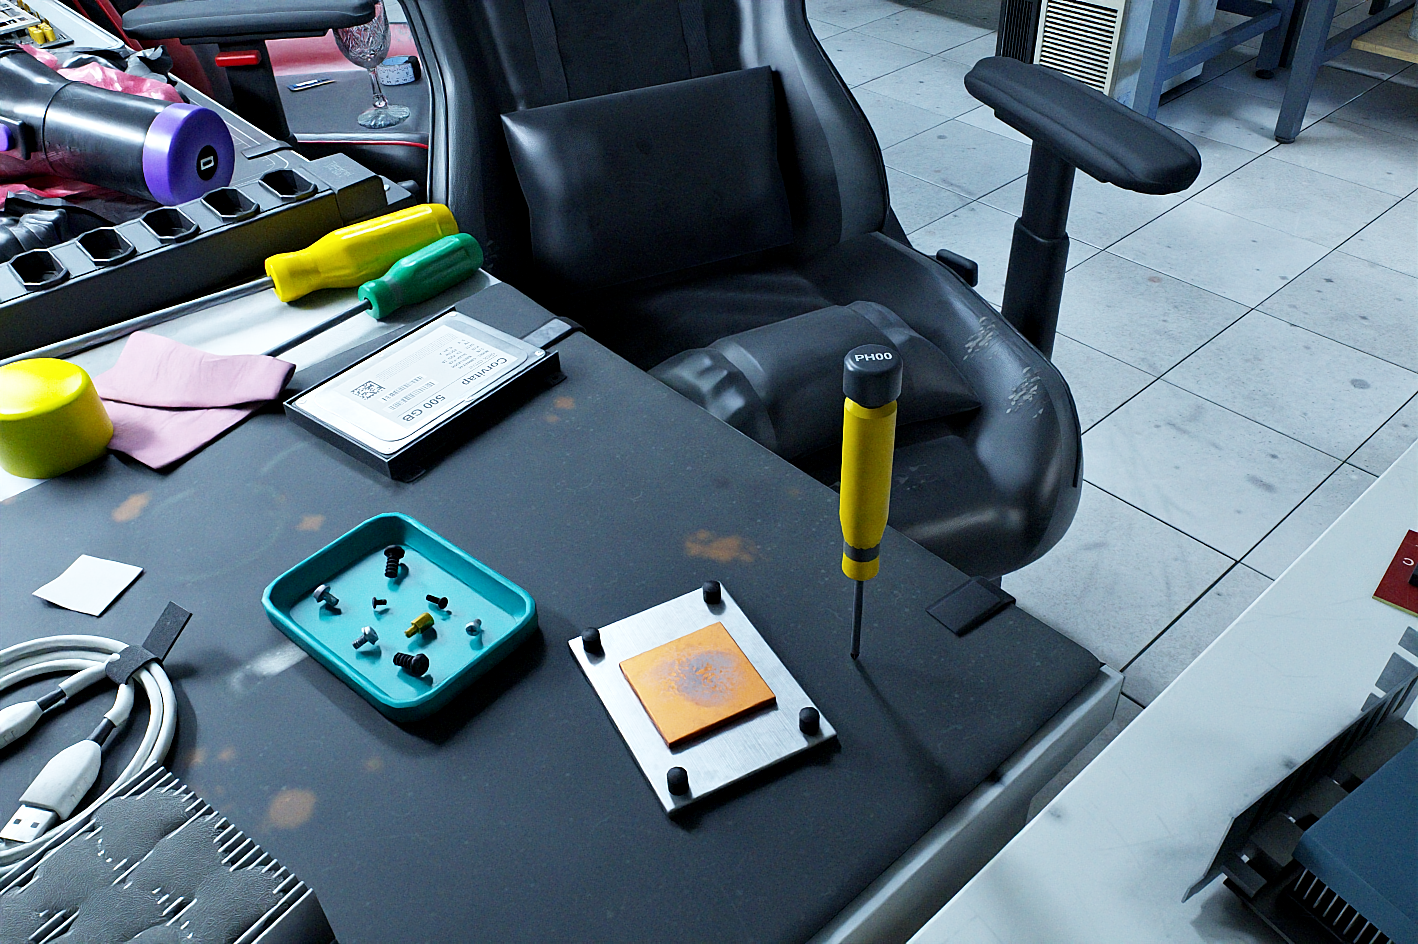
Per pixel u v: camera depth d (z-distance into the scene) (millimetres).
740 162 1159
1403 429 1703
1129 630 1414
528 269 1177
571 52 1141
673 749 372
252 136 796
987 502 970
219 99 1657
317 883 343
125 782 365
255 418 531
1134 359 1871
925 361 1006
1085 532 1555
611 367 553
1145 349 1893
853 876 338
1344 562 436
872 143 1192
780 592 431
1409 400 1761
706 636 405
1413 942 285
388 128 1663
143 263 596
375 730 387
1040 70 1126
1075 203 2309
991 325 1076
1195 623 1419
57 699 398
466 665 392
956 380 1015
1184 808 355
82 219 647
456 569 440
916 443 1018
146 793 336
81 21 999
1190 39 2684
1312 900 317
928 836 351
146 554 460
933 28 3156
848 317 1020
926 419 1019
